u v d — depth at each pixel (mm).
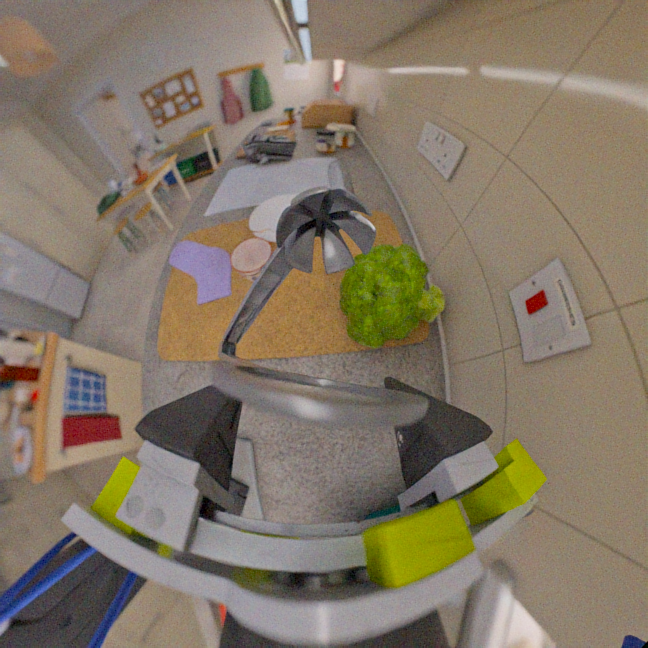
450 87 86
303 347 298
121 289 1341
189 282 332
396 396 61
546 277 84
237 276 336
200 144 1581
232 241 365
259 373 77
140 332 1197
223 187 448
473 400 207
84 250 1108
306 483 228
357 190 436
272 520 192
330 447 251
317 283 334
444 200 248
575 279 52
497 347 172
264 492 217
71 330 1110
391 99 252
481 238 185
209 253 351
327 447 251
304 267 105
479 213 174
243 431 254
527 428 91
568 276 58
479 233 187
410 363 295
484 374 193
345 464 241
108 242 1640
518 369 129
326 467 239
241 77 747
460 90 76
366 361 296
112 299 1299
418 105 178
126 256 1504
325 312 317
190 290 326
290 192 426
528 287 111
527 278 116
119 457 734
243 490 195
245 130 1599
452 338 280
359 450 249
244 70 663
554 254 71
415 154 283
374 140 481
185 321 305
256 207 373
